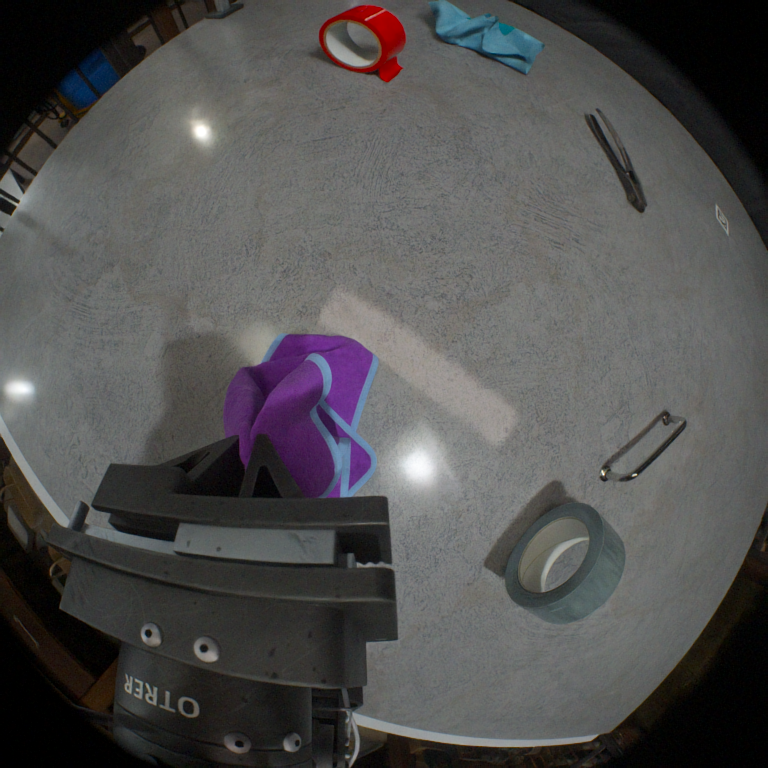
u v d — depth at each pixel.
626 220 0.315
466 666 0.298
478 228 0.302
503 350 0.302
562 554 0.305
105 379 0.279
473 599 0.299
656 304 0.316
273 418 0.134
